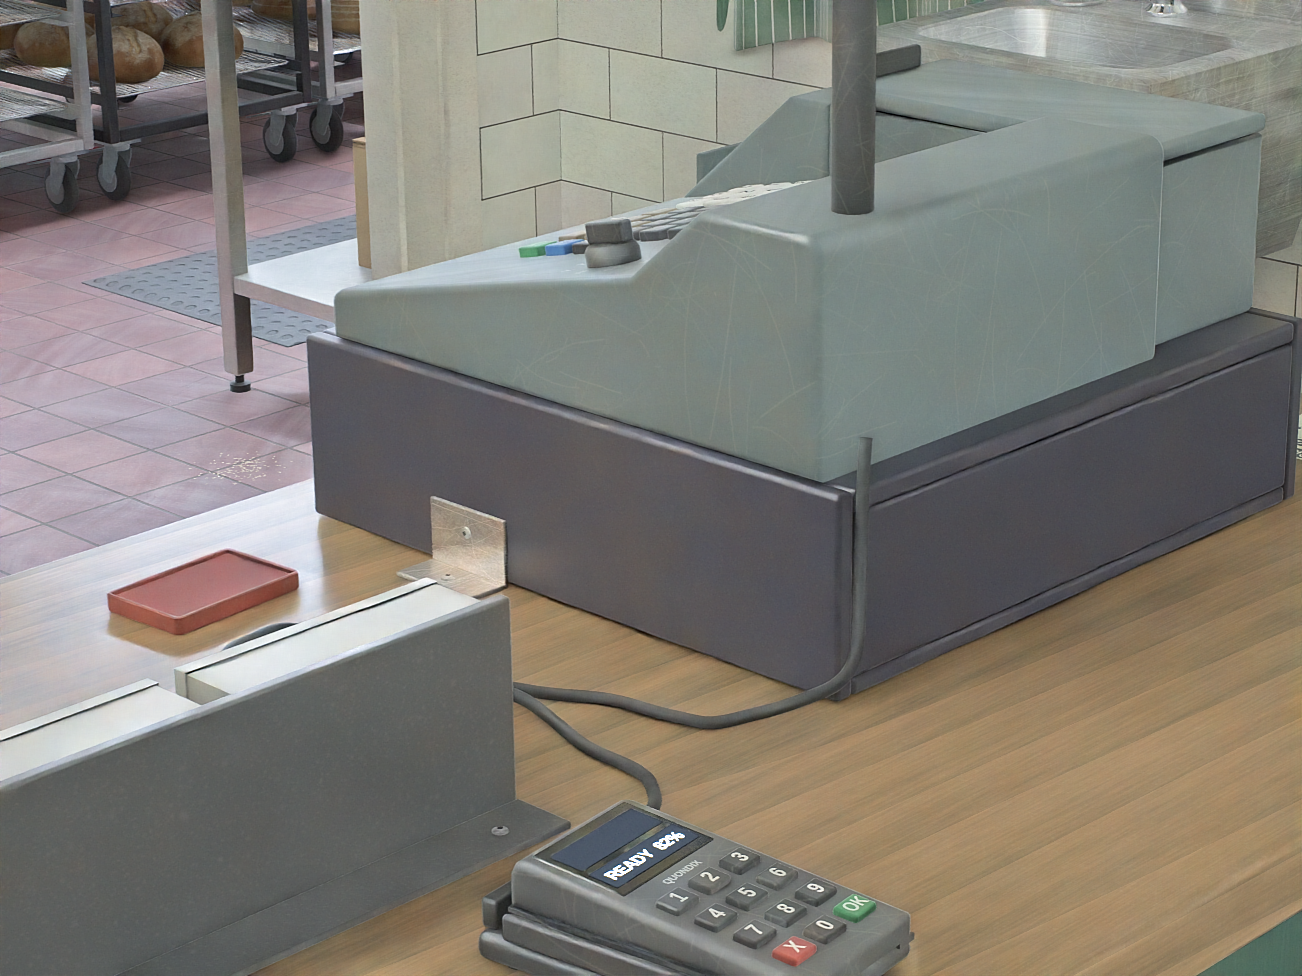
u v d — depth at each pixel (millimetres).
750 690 1547
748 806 1421
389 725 1352
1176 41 3366
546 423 1626
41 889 1232
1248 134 1729
